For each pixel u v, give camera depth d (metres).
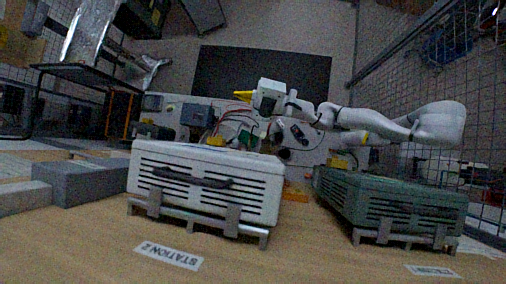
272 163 0.266
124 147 1.762
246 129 1.105
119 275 0.157
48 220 0.207
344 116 0.497
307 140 1.039
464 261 0.265
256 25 1.938
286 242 0.295
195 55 2.009
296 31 1.885
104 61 2.168
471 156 1.624
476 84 1.632
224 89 1.952
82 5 1.163
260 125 1.096
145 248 0.212
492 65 1.610
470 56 1.645
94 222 0.238
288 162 1.070
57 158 0.539
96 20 1.134
